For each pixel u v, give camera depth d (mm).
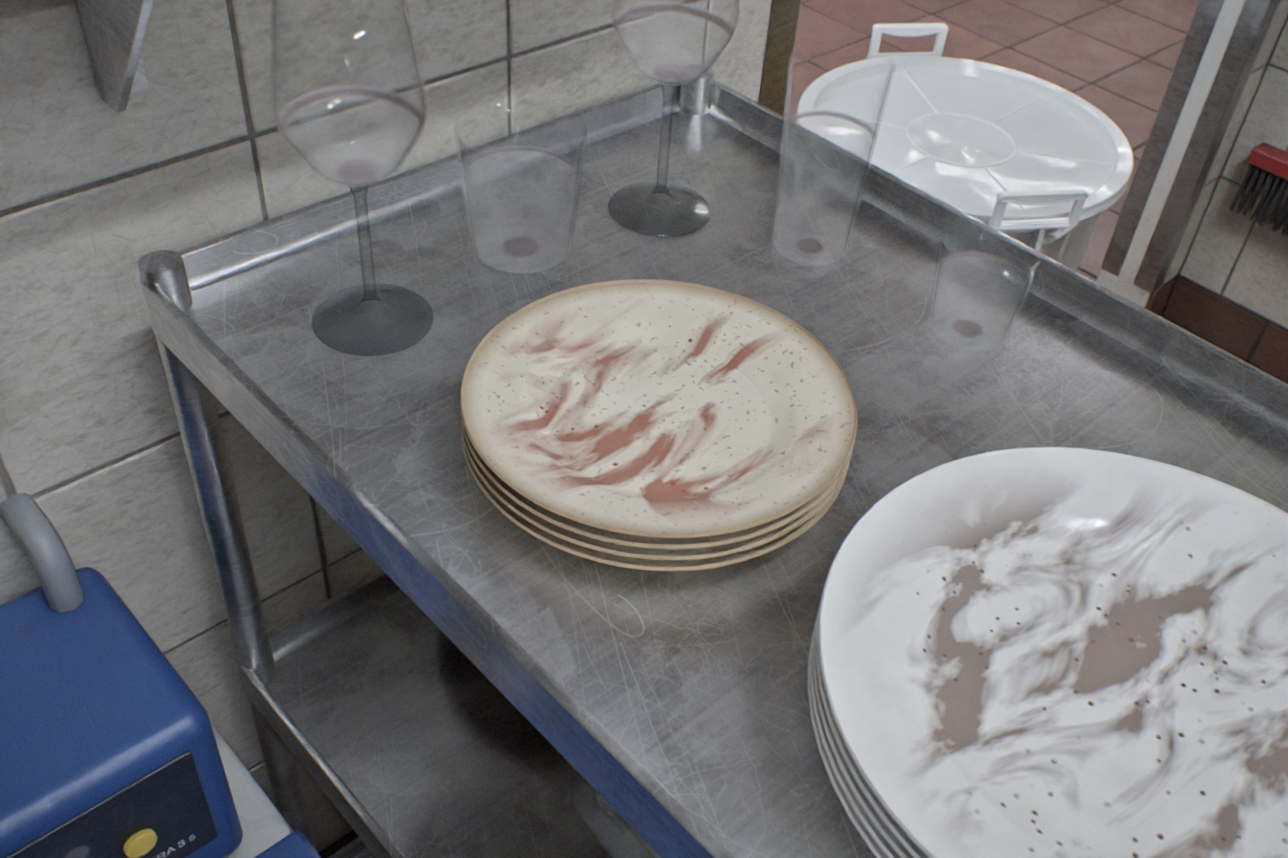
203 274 736
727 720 527
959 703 497
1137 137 2841
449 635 566
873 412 688
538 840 866
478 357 633
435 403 669
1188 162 2020
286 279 746
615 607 570
